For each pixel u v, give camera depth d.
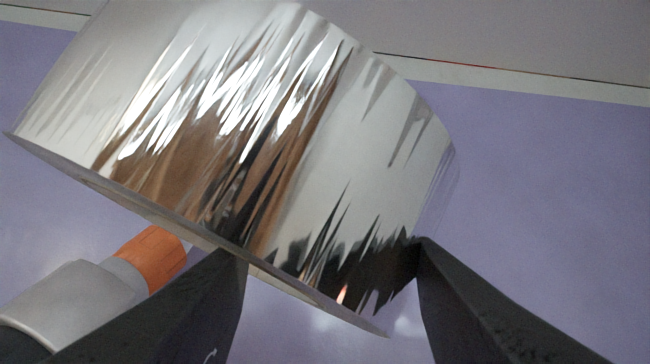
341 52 0.096
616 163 0.430
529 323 0.082
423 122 0.107
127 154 0.085
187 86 0.089
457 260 0.107
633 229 0.403
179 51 0.092
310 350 0.347
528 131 0.440
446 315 0.099
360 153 0.096
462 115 0.444
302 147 0.091
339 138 0.094
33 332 0.244
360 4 0.417
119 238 0.376
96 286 0.275
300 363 0.343
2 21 0.463
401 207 0.105
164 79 0.090
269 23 0.094
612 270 0.386
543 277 0.380
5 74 0.437
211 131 0.087
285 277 0.101
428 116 0.108
